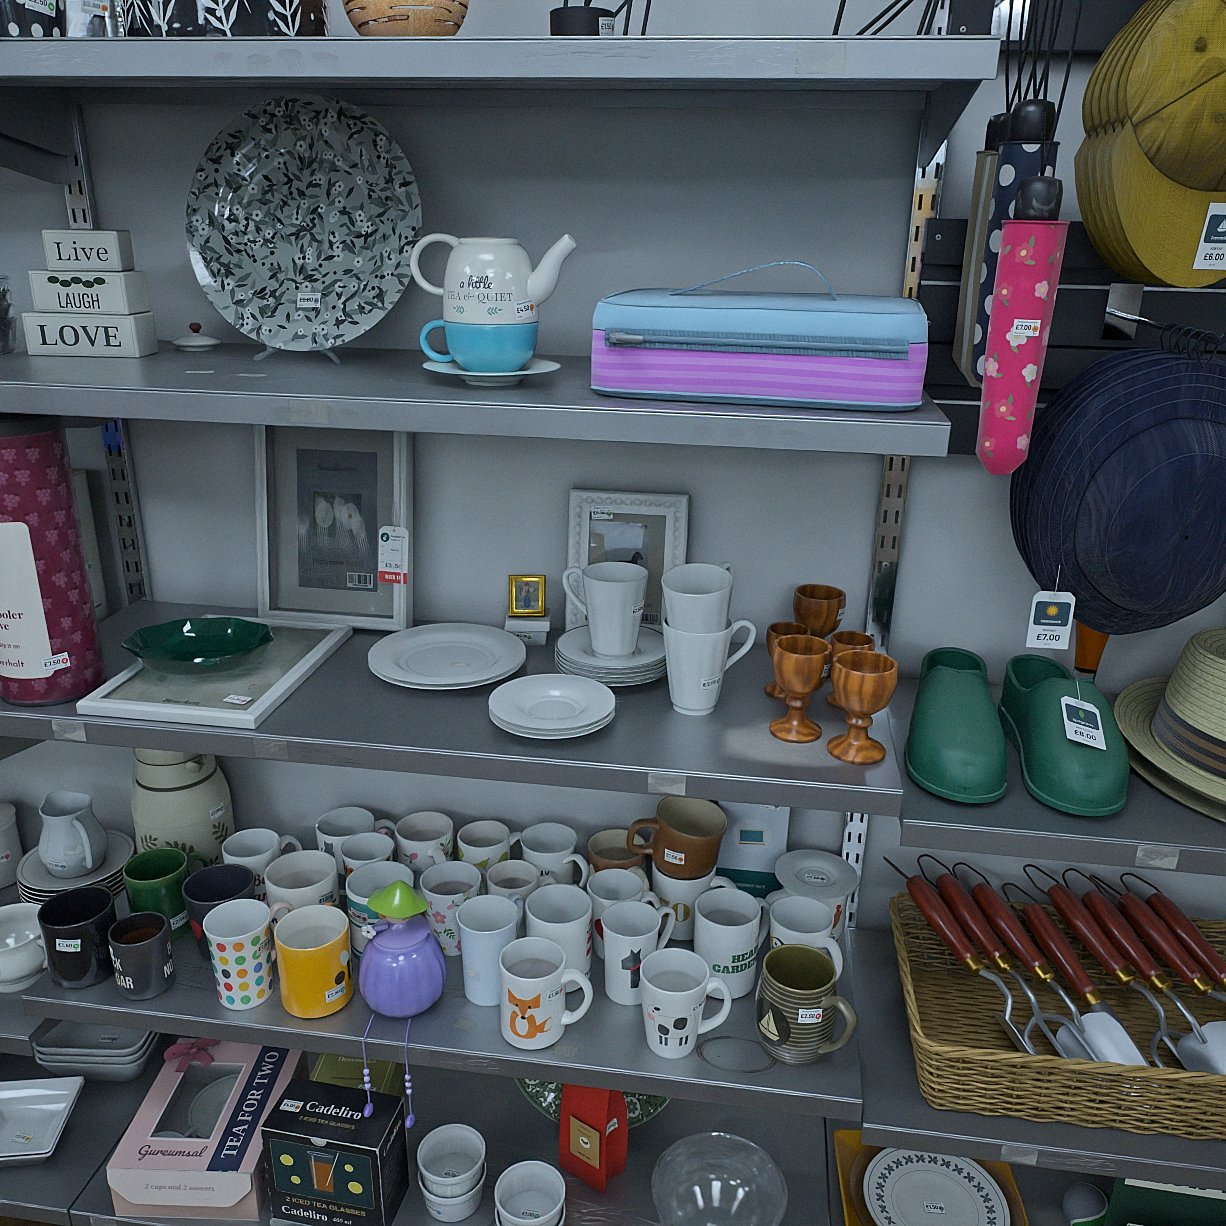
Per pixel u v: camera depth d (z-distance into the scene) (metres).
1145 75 0.850
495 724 1.127
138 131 1.255
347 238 1.146
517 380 1.043
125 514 1.419
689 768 1.045
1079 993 1.262
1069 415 0.996
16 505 1.070
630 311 0.940
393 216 1.126
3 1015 1.334
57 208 1.302
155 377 1.038
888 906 1.477
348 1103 1.377
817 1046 1.176
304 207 1.149
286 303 1.160
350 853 1.429
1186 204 0.898
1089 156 0.982
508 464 1.333
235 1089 1.489
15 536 1.079
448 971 1.331
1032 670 1.228
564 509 1.343
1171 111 0.843
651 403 0.949
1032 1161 1.144
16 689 1.137
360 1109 1.369
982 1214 1.394
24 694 1.139
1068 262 1.131
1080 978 1.267
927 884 1.352
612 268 1.232
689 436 0.924
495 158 1.208
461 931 1.247
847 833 1.430
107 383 0.998
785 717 1.120
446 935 1.341
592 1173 1.436
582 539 1.322
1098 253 1.053
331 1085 1.405
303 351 1.247
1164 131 0.855
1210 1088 1.103
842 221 1.179
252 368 1.108
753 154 1.168
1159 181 0.893
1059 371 1.170
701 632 1.110
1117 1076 1.109
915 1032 1.142
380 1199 1.342
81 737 1.130
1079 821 1.026
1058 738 1.049
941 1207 1.407
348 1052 1.232
